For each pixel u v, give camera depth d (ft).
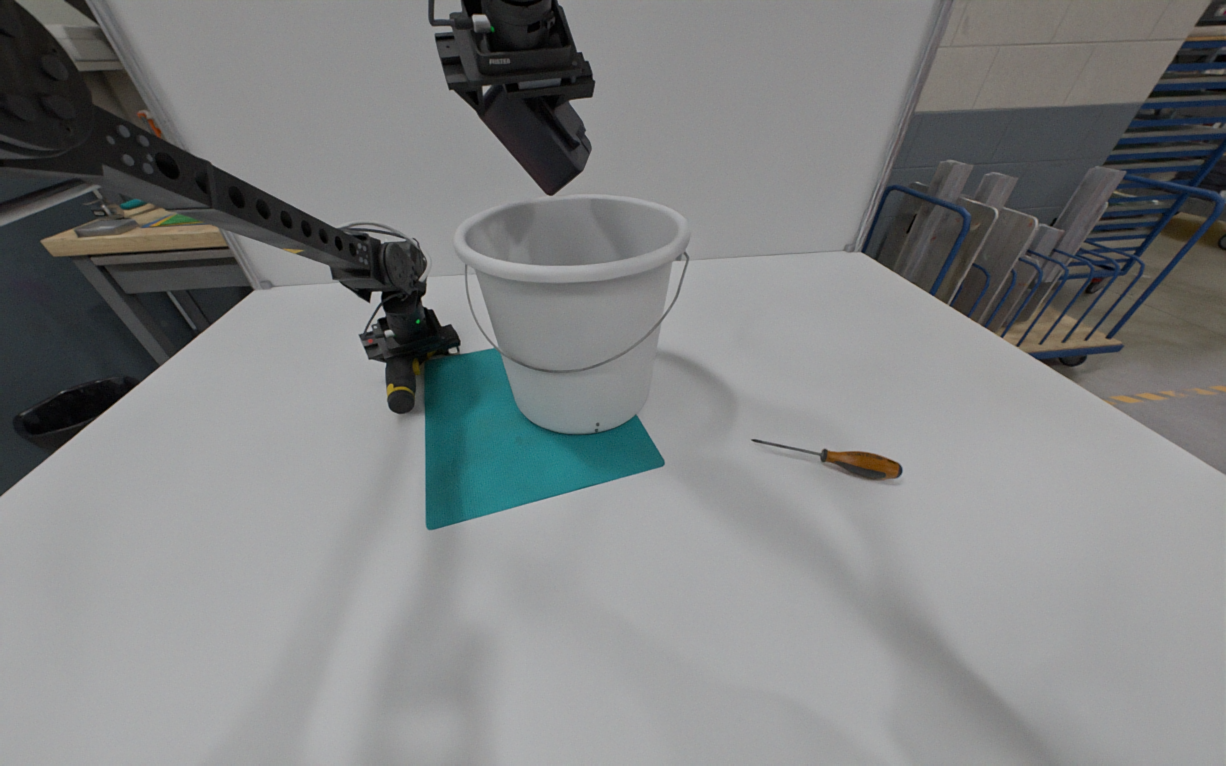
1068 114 5.767
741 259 3.782
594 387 1.818
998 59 5.266
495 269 1.442
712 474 1.866
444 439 2.067
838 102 3.137
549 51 1.195
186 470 1.961
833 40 2.900
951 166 5.107
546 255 2.221
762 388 2.332
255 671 1.303
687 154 3.254
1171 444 1.938
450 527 1.687
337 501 1.801
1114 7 5.063
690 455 1.957
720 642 1.335
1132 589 1.432
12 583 1.547
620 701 1.219
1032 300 6.422
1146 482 1.776
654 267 1.478
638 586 1.482
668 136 3.164
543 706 1.215
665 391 2.332
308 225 1.345
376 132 2.965
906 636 1.335
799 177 3.445
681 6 2.709
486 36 1.188
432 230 3.415
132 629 1.409
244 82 2.726
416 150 3.057
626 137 3.140
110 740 1.177
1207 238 10.736
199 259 3.767
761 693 1.226
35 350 4.323
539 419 2.029
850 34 2.889
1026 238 5.104
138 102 4.604
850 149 3.350
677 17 2.741
